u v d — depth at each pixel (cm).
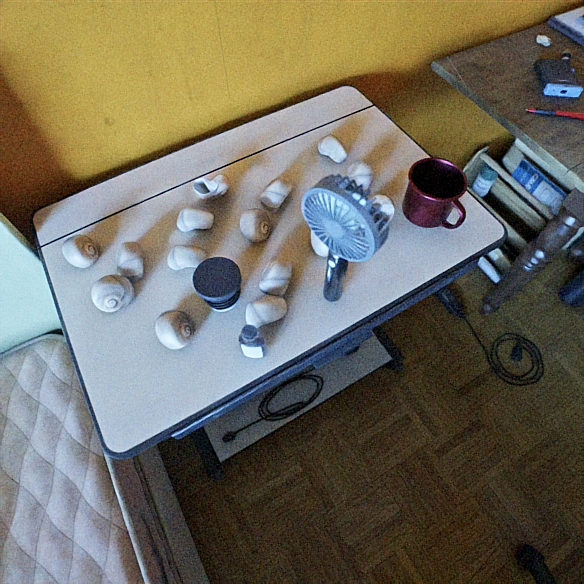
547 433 121.0
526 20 105.0
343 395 128.5
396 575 104.1
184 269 62.9
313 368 120.9
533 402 125.8
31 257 67.9
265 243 65.0
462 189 60.1
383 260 63.0
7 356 82.9
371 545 107.8
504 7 96.7
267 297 56.3
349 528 109.9
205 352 56.1
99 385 54.0
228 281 55.1
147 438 50.5
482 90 89.9
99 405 52.7
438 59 99.7
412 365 132.8
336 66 85.0
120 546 65.2
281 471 117.7
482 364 132.4
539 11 104.8
